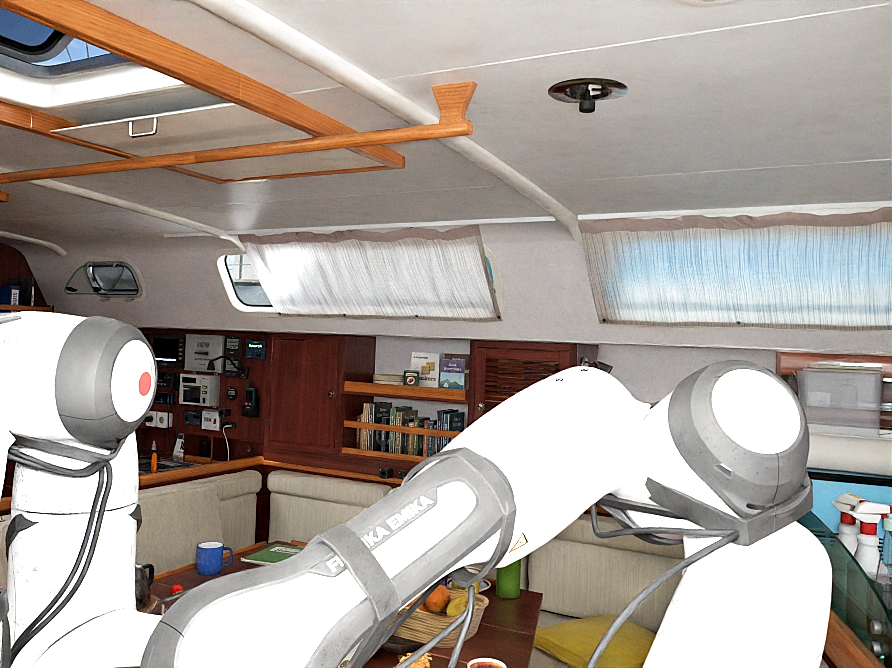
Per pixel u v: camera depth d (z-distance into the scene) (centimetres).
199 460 418.4
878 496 207.5
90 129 185.2
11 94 177.3
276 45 133.6
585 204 249.2
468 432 59.6
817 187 212.7
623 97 157.0
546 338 308.6
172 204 294.2
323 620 43.7
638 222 257.7
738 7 116.1
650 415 64.1
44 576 68.3
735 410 56.0
